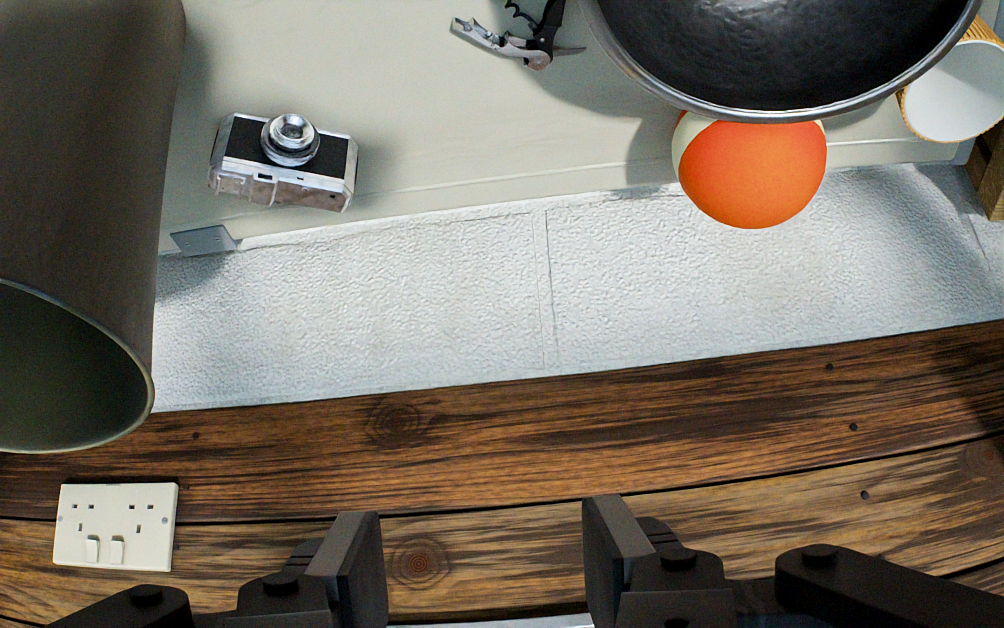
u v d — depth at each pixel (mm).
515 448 687
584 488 660
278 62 571
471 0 539
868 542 597
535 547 637
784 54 494
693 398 691
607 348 727
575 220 810
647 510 641
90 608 89
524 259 791
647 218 801
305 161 600
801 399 676
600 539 123
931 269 726
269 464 705
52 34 376
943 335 688
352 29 552
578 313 751
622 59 428
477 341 748
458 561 637
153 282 393
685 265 765
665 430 678
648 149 675
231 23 535
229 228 728
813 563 96
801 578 93
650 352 719
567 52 572
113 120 380
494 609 612
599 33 412
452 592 624
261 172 586
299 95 601
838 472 634
